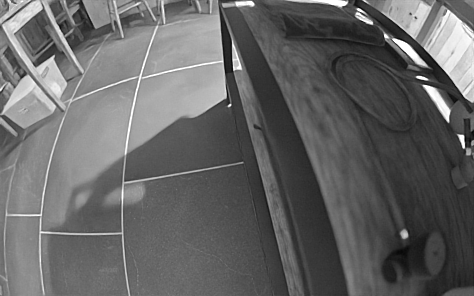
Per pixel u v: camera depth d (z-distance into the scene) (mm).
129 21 1455
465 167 133
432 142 186
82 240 518
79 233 531
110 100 862
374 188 158
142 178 654
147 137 742
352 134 189
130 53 1091
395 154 177
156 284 477
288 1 361
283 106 205
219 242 556
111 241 533
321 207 152
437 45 1002
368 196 155
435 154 177
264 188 469
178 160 692
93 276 457
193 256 531
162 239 553
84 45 1319
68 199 592
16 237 440
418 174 164
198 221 587
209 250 542
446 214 135
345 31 272
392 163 171
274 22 302
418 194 152
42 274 397
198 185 646
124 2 1407
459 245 111
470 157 126
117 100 859
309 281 123
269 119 196
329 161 173
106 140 737
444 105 231
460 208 135
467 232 116
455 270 97
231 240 559
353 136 187
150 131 756
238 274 507
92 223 556
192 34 1162
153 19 1342
